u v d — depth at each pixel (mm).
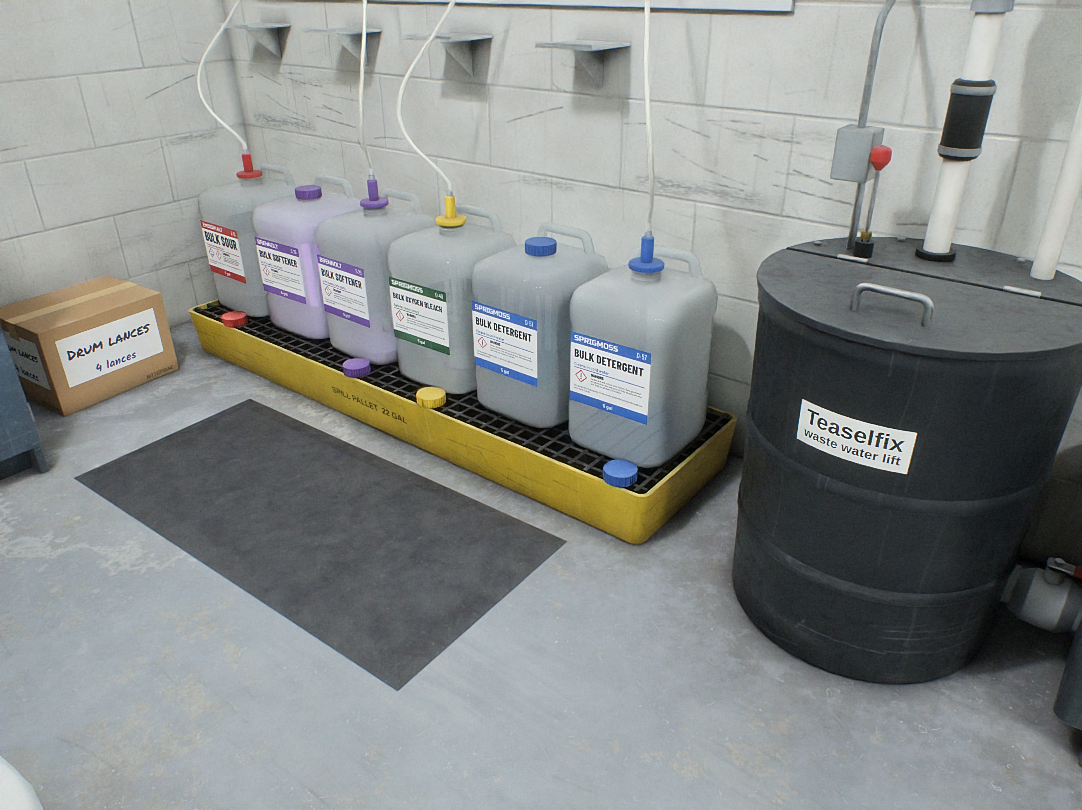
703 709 1339
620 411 1683
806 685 1381
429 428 1992
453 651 1456
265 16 2489
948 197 1334
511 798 1199
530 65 1958
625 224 1962
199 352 2592
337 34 2112
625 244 1984
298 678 1404
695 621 1517
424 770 1242
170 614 1545
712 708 1340
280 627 1512
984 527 1218
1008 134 1403
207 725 1319
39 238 2368
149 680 1403
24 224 2327
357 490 1885
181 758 1264
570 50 1874
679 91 1747
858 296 1175
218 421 2176
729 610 1542
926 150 1492
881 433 1161
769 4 1554
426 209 2371
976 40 1229
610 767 1244
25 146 2272
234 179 2800
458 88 2124
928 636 1321
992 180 1444
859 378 1146
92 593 1599
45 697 1372
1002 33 1354
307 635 1494
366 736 1297
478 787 1215
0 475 1950
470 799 1198
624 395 1660
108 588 1611
